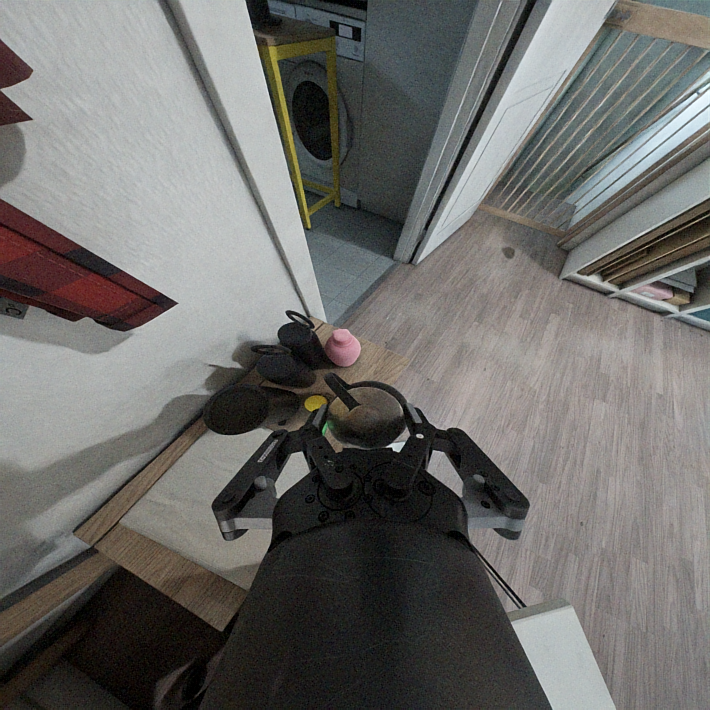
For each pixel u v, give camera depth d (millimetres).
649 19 780
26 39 105
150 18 128
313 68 943
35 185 132
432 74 820
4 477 225
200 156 188
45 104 119
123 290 139
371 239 1430
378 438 153
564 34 606
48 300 116
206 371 391
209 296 291
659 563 764
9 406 191
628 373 1128
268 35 673
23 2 100
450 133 704
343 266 1291
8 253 95
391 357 563
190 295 267
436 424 914
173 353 303
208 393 444
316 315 632
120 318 149
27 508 270
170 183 184
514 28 498
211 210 224
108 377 248
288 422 467
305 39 745
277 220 289
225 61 157
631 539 789
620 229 1190
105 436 298
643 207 1143
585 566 740
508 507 77
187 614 607
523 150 2465
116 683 544
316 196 1597
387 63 845
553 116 2286
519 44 512
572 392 1045
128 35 126
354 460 104
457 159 793
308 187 1568
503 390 1016
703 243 993
